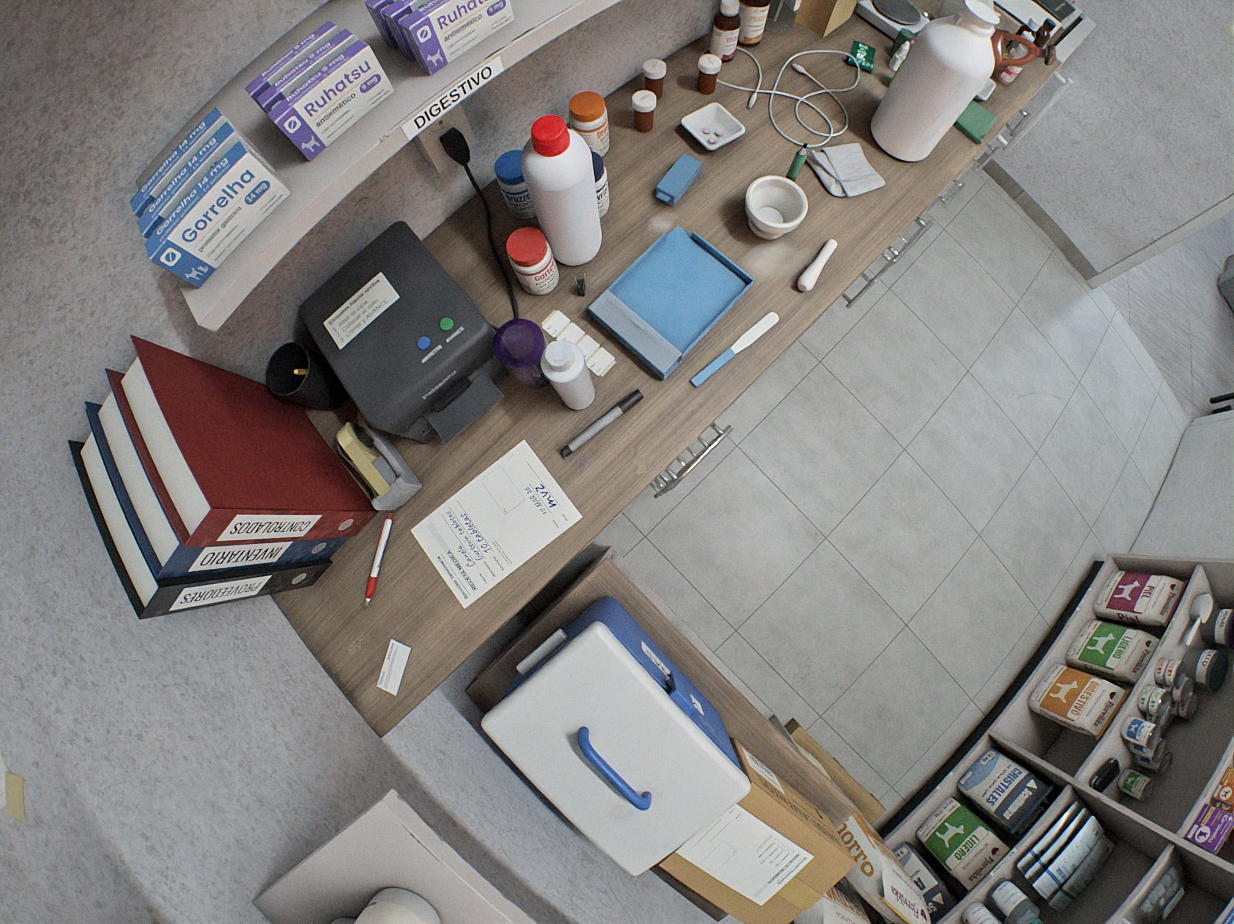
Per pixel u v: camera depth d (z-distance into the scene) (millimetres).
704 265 634
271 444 495
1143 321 1514
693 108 682
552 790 592
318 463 568
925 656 1409
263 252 262
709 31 710
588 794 590
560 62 571
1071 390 1494
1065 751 1159
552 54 549
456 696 828
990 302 1546
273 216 264
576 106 586
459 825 565
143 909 171
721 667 1361
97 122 211
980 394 1506
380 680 592
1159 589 1035
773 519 1485
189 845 258
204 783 322
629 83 693
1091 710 999
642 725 600
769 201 634
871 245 643
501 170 576
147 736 302
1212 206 817
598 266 652
